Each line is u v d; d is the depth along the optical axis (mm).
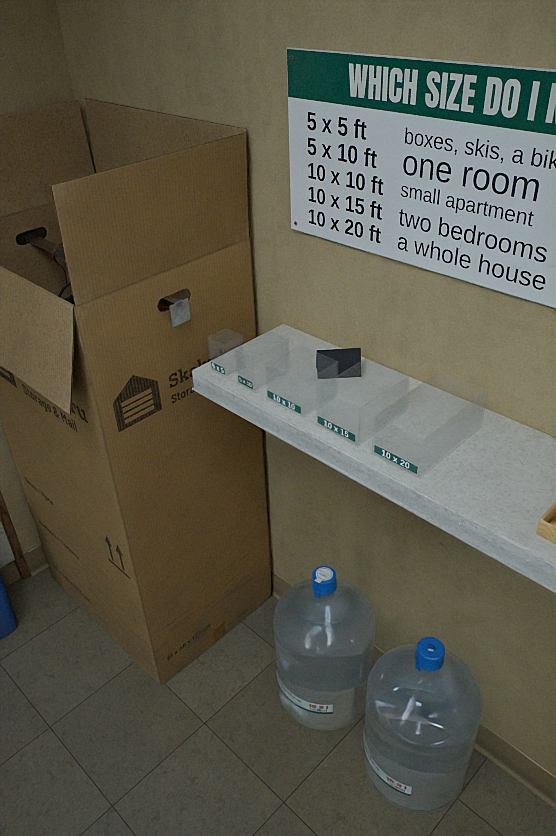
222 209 1437
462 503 1080
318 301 1490
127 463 1531
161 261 1379
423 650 1484
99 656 2072
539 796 1683
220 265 1501
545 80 953
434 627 1708
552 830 1621
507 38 973
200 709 1915
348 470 1212
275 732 1851
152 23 1478
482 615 1559
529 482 1113
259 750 1811
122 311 1359
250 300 1613
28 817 1695
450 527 1088
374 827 1643
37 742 1855
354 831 1638
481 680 1667
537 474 1129
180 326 1486
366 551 1774
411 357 1369
